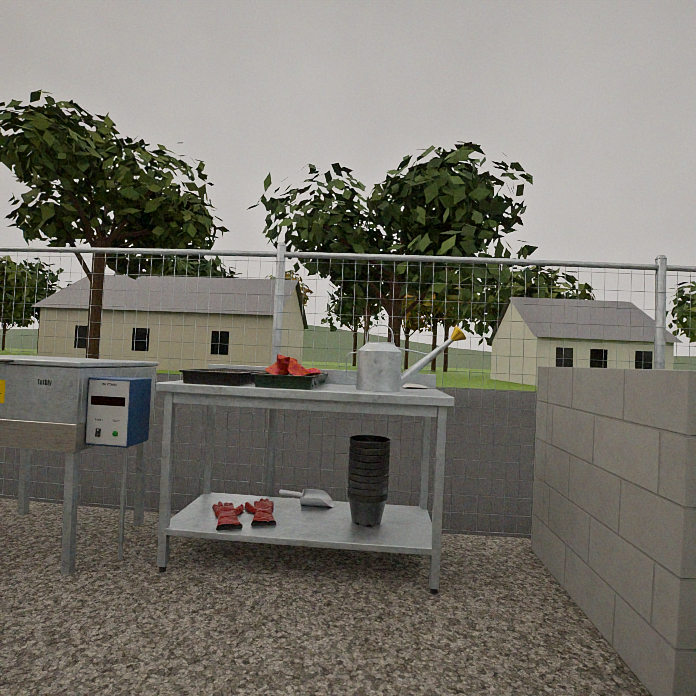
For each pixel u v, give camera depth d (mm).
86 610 1553
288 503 2290
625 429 1472
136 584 1758
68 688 1175
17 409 1810
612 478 1537
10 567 1817
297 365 2017
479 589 1853
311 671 1312
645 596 1305
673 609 1176
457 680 1296
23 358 1866
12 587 1664
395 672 1323
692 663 1149
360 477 2004
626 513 1437
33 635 1389
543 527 2134
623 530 1448
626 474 1451
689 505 1165
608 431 1582
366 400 1808
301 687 1242
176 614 1569
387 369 1949
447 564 2082
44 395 1804
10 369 1818
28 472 2436
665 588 1216
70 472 1806
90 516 2454
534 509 2267
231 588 1774
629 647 1365
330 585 1840
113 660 1304
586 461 1736
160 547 1873
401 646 1451
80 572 1822
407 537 1907
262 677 1275
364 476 1996
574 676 1321
